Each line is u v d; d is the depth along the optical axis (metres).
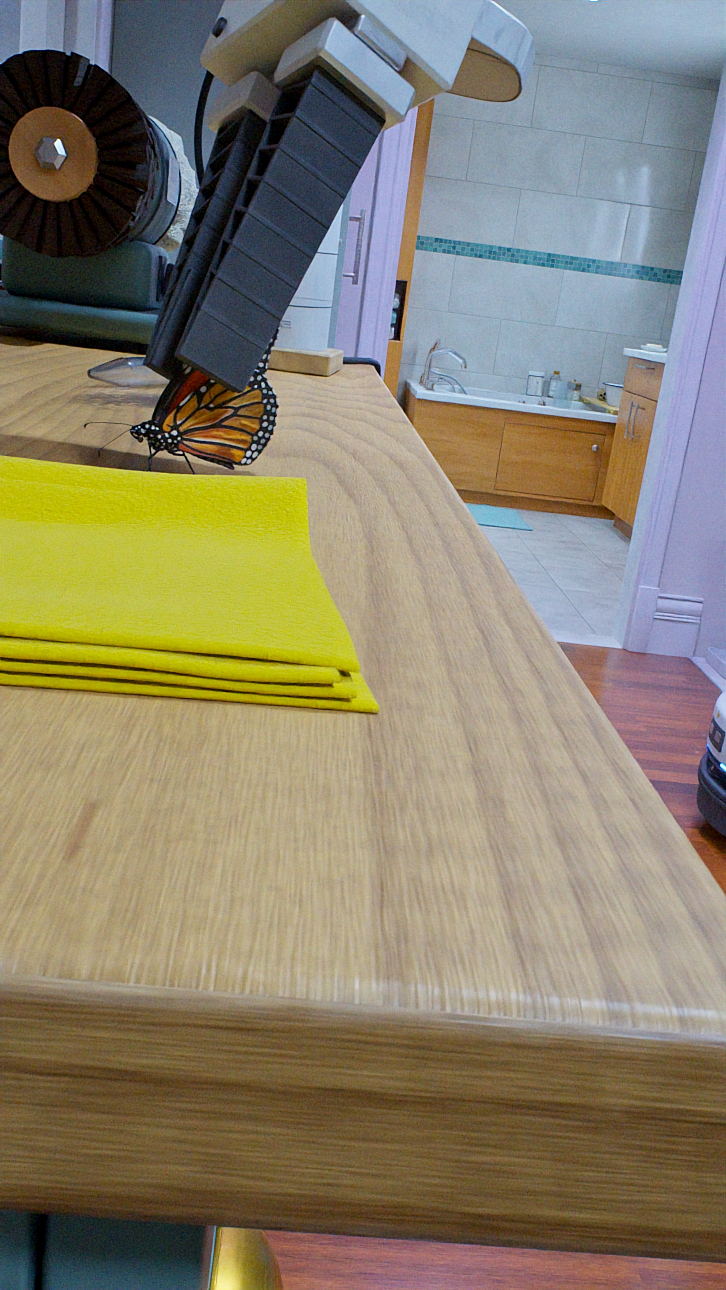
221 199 0.347
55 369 0.674
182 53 2.174
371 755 0.168
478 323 6.379
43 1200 0.115
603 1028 0.112
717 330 3.311
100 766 0.152
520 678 0.212
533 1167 0.116
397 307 6.057
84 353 0.816
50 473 0.278
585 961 0.121
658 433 3.453
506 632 0.242
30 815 0.137
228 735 0.168
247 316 0.326
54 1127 0.112
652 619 3.538
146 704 0.176
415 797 0.155
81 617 0.190
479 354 6.429
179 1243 0.134
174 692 0.180
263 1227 0.117
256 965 0.112
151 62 2.177
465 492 5.899
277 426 0.542
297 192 0.324
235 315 0.324
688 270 3.336
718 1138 0.115
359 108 0.326
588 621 3.862
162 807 0.143
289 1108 0.112
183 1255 0.135
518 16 5.297
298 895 0.126
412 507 0.375
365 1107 0.113
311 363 0.884
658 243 6.287
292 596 0.220
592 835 0.151
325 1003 0.110
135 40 2.165
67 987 0.108
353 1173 0.115
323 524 0.329
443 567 0.294
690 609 3.541
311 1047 0.110
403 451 0.511
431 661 0.216
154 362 0.337
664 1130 0.115
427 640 0.229
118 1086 0.111
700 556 3.509
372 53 0.321
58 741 0.158
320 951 0.116
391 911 0.126
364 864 0.135
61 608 0.193
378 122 0.330
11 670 0.176
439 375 6.455
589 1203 0.117
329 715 0.181
